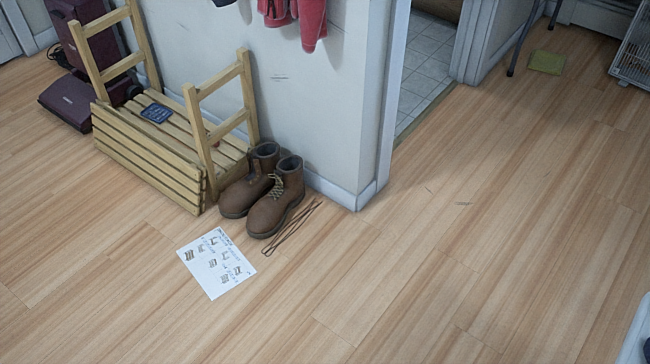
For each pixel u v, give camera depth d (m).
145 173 2.153
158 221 2.048
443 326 1.758
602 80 2.624
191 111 1.763
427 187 2.161
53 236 2.001
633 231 2.014
